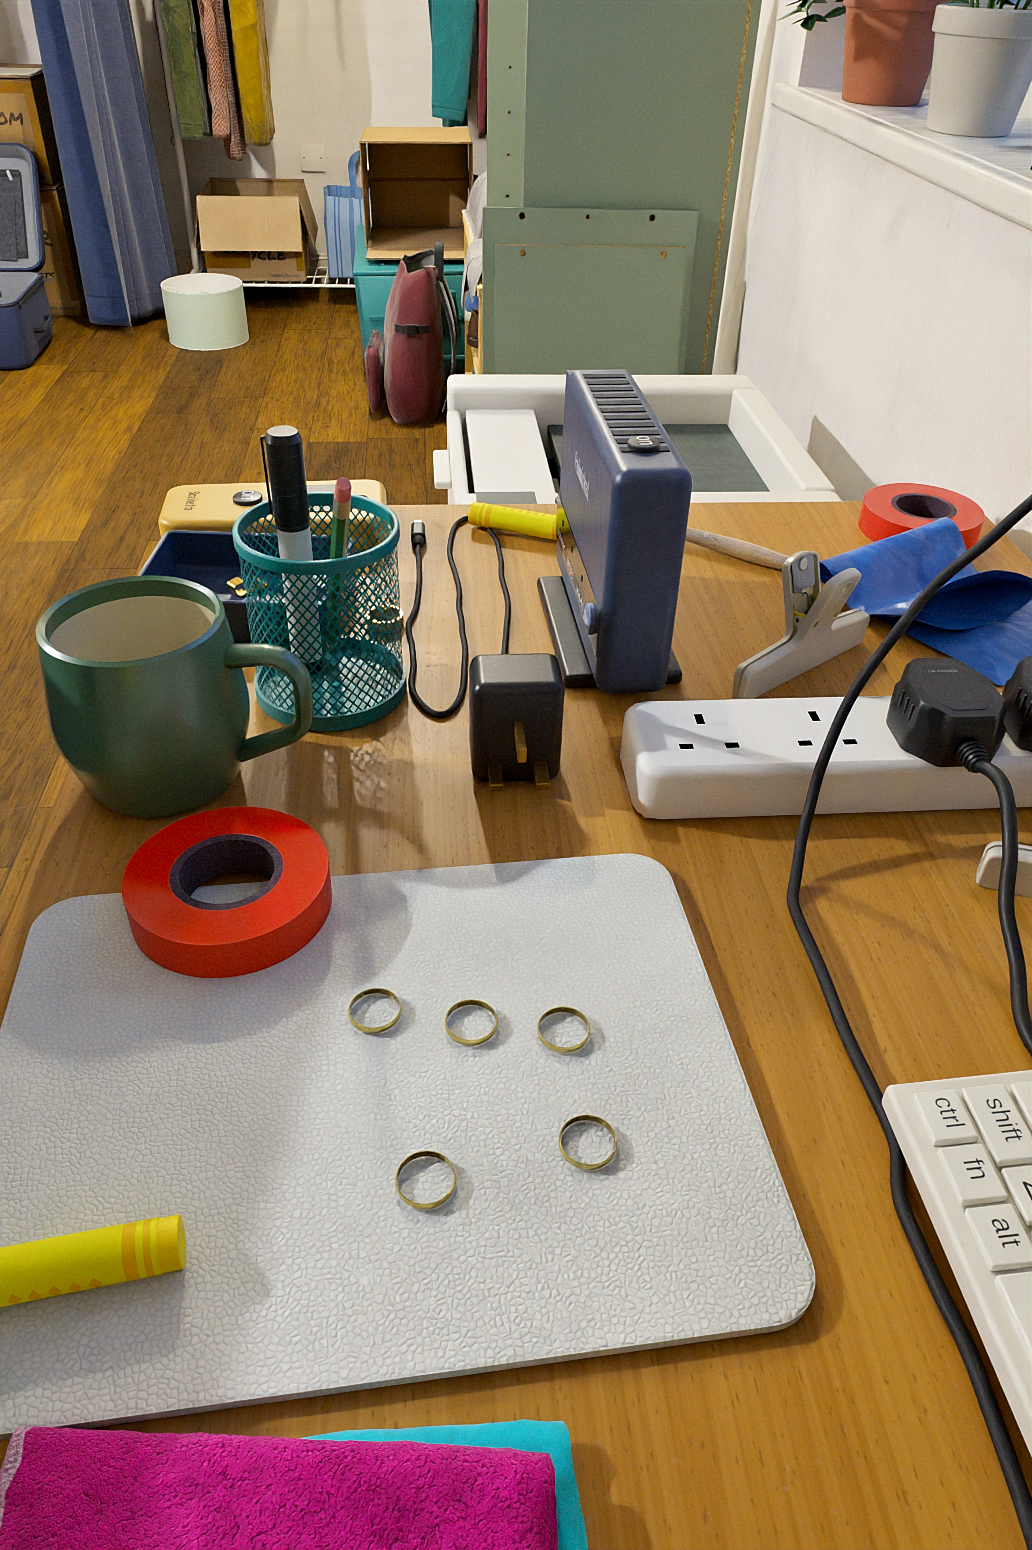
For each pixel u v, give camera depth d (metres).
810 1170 0.371
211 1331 0.318
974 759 0.488
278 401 3.071
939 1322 0.331
